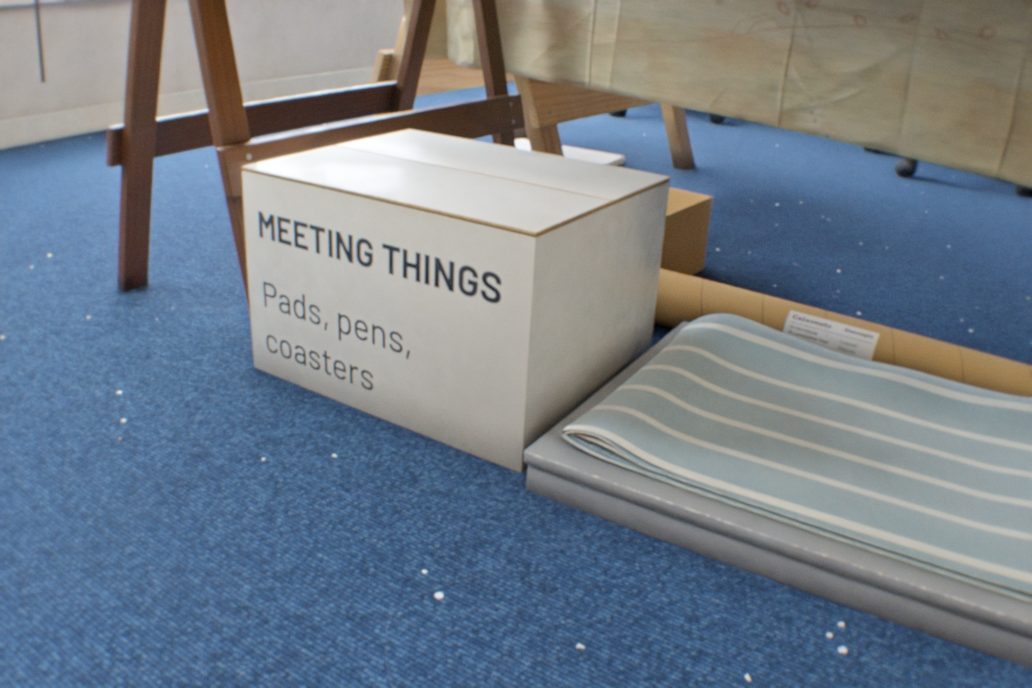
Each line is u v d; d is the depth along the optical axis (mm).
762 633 678
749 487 775
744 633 678
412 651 644
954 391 935
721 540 756
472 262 834
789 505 751
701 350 1014
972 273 1588
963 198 2184
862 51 1259
